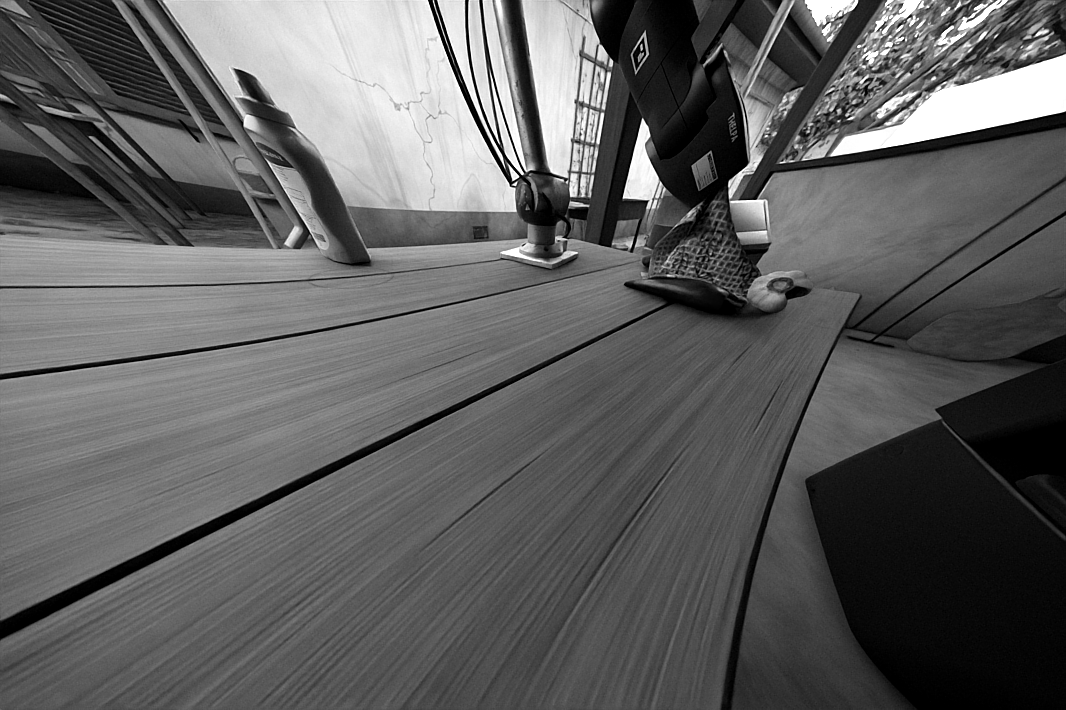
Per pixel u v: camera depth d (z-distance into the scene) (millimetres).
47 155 2031
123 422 158
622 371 220
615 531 117
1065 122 1497
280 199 2387
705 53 279
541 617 94
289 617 95
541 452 148
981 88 5602
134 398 172
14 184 3333
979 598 547
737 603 103
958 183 1649
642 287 392
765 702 573
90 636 98
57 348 206
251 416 162
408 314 293
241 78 325
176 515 121
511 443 152
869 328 1974
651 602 100
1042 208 1571
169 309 258
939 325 1703
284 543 111
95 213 3032
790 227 2046
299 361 206
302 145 347
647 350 252
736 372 228
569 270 486
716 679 89
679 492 134
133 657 94
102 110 3151
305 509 120
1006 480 589
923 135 5684
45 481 135
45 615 106
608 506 125
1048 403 607
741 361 244
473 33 2521
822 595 708
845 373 1533
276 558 107
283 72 2019
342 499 123
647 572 106
